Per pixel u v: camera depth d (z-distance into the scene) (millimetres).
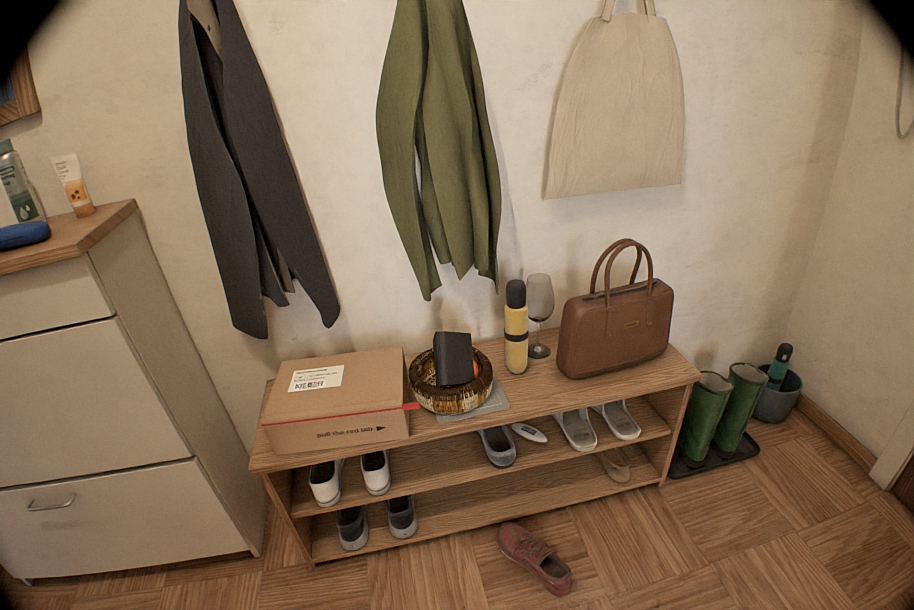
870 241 1220
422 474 1200
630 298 1069
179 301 1082
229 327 1149
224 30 740
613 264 1298
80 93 796
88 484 988
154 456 986
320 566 1251
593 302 1053
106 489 1007
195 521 1124
